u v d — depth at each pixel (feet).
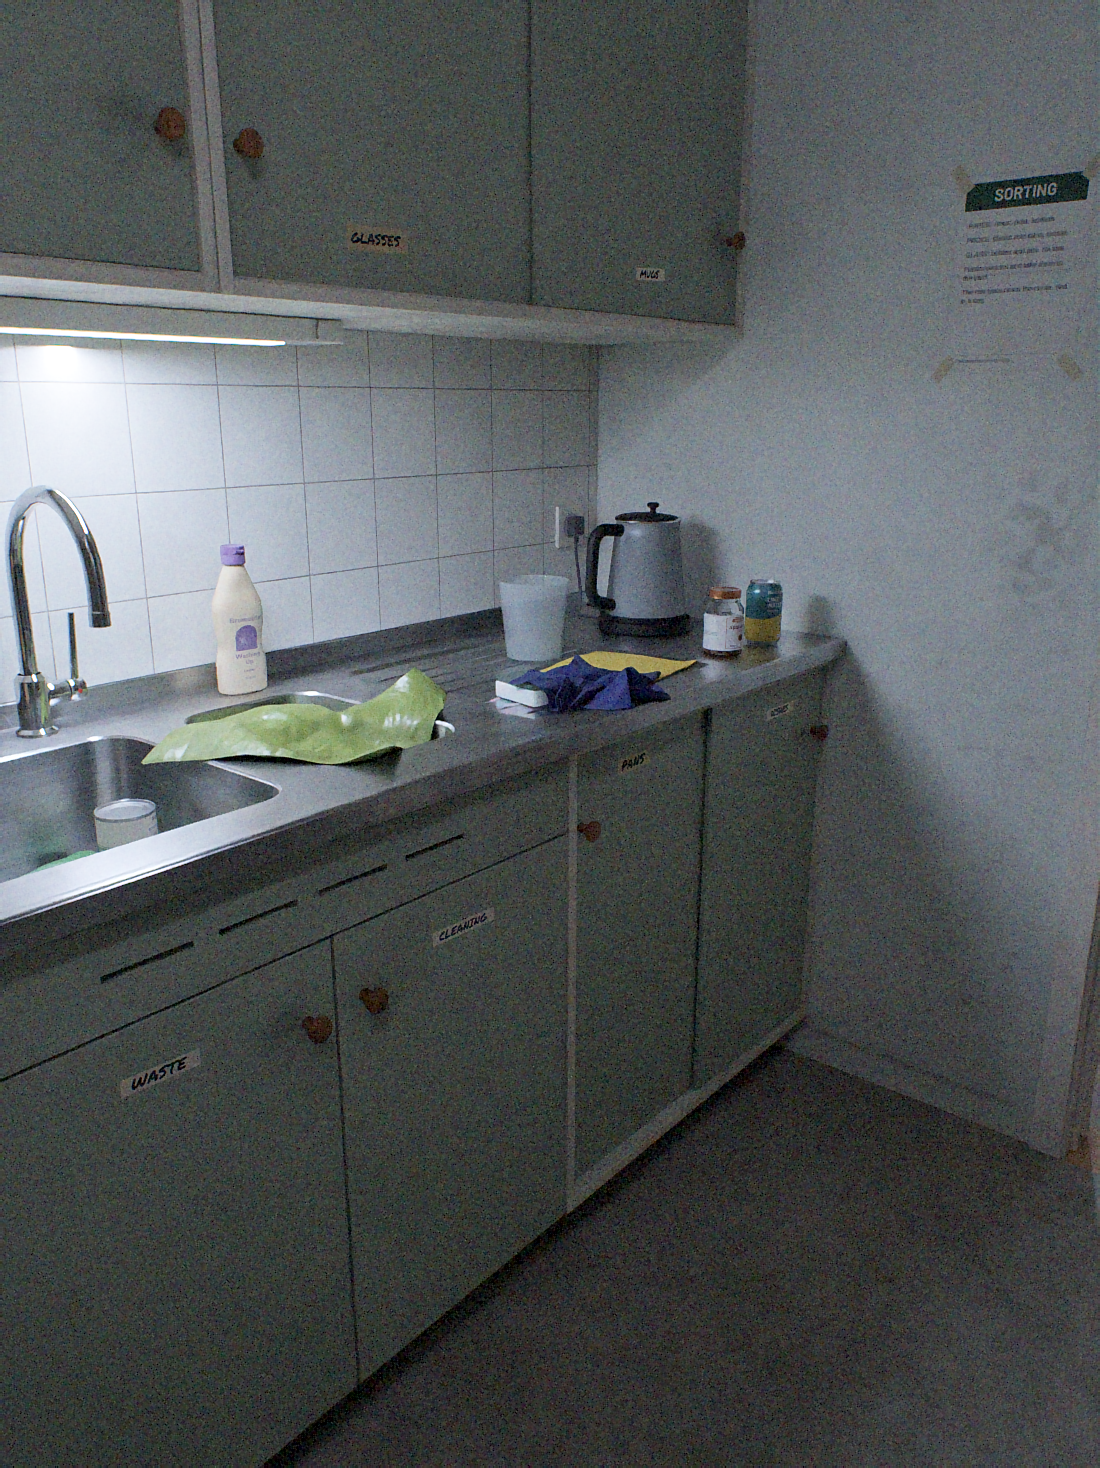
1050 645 6.157
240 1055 3.955
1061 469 5.928
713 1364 5.292
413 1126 4.740
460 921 4.729
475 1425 4.978
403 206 4.851
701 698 5.737
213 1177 3.961
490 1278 5.768
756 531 7.172
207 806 4.604
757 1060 7.747
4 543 4.858
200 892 3.700
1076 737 6.173
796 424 6.838
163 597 5.485
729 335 6.812
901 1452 4.843
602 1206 6.342
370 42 4.573
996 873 6.634
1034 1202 6.363
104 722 5.118
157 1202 3.795
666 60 5.938
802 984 7.614
